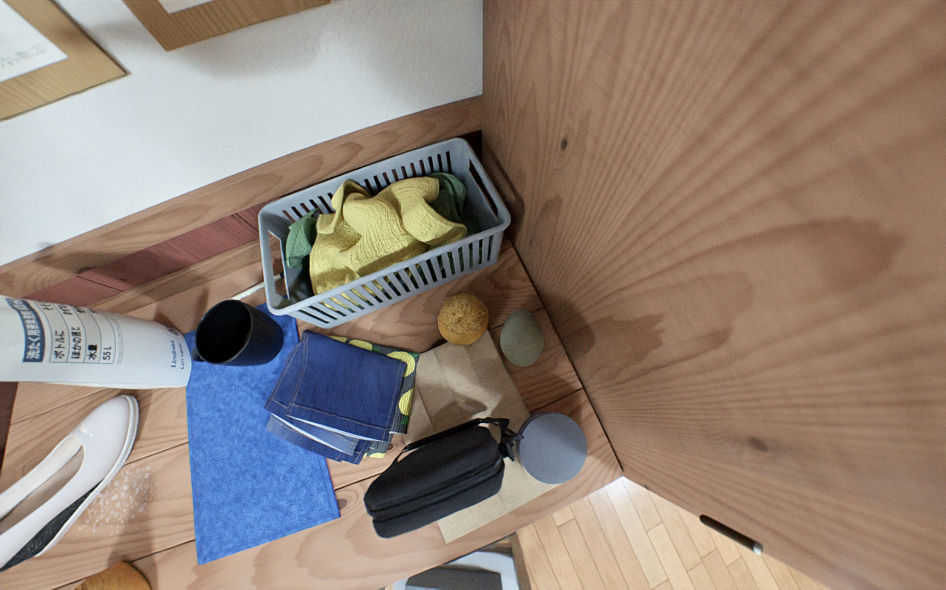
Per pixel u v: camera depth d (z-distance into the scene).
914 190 0.070
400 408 0.386
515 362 0.382
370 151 0.391
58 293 0.364
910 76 0.063
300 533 0.332
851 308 0.093
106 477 0.338
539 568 0.918
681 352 0.195
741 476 0.170
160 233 0.352
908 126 0.067
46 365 0.248
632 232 0.205
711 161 0.128
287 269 0.388
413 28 0.289
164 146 0.282
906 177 0.070
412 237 0.393
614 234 0.226
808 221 0.099
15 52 0.172
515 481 0.355
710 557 0.910
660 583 0.886
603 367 0.328
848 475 0.108
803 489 0.130
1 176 0.232
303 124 0.334
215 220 0.375
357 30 0.270
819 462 0.119
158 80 0.233
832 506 0.118
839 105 0.079
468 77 0.366
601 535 0.954
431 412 0.389
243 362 0.354
